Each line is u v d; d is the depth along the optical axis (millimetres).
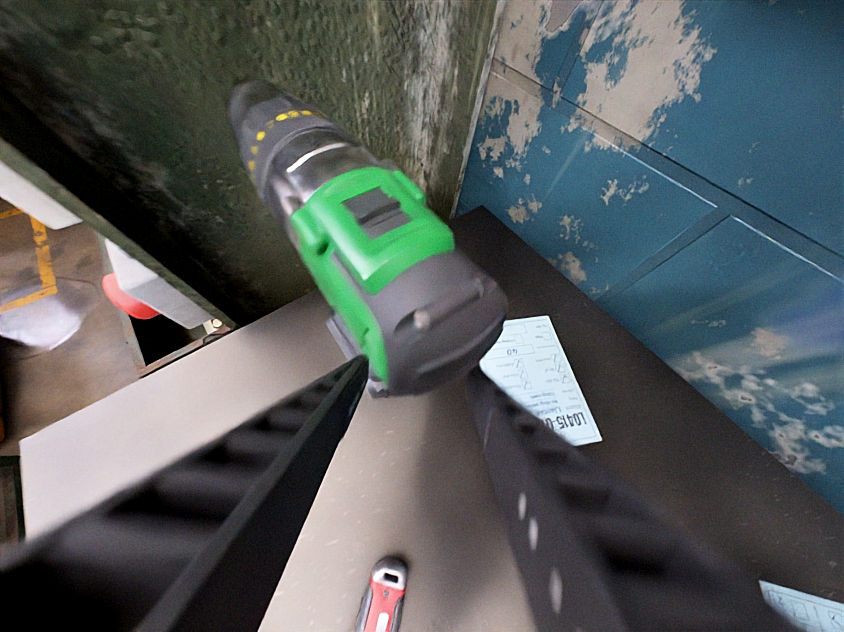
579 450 59
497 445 71
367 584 214
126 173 275
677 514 249
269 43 267
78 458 243
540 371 304
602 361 315
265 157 114
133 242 243
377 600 197
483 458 261
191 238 360
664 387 305
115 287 342
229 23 242
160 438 253
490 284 90
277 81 292
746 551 239
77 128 236
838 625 219
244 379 283
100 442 249
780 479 267
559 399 290
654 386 305
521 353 313
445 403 283
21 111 200
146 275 323
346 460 253
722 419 292
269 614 204
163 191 304
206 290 356
